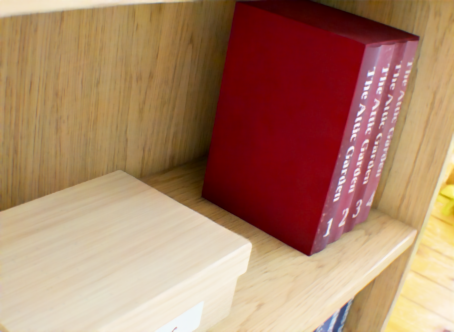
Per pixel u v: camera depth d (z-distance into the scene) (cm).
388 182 74.1
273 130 62.4
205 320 49.0
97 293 39.9
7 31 50.2
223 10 72.6
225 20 73.7
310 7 66.5
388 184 74.2
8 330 34.7
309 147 60.1
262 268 60.0
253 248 63.2
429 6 65.1
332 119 57.6
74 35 56.4
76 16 55.6
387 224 72.8
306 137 60.0
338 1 72.6
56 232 45.5
